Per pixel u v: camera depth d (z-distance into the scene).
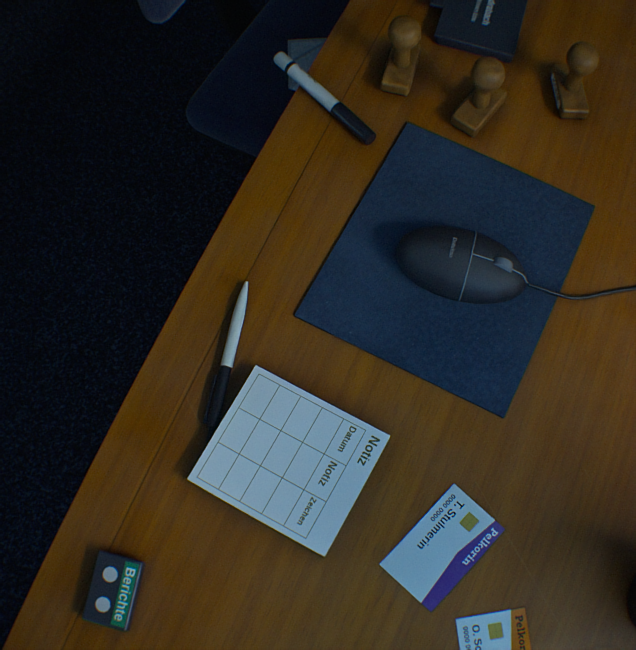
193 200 1.521
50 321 1.435
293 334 0.630
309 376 0.617
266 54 1.024
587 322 0.630
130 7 1.716
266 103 0.994
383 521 0.576
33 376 1.397
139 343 1.417
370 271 0.645
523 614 0.548
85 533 0.575
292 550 0.570
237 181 1.535
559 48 0.734
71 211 1.519
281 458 0.580
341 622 0.550
